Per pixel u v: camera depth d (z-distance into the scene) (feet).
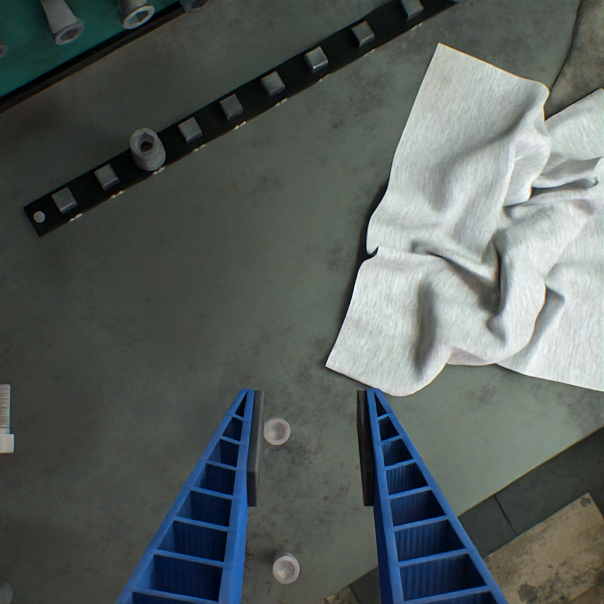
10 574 2.220
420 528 0.543
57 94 2.316
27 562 2.224
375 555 2.275
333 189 2.339
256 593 2.251
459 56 2.381
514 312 2.222
